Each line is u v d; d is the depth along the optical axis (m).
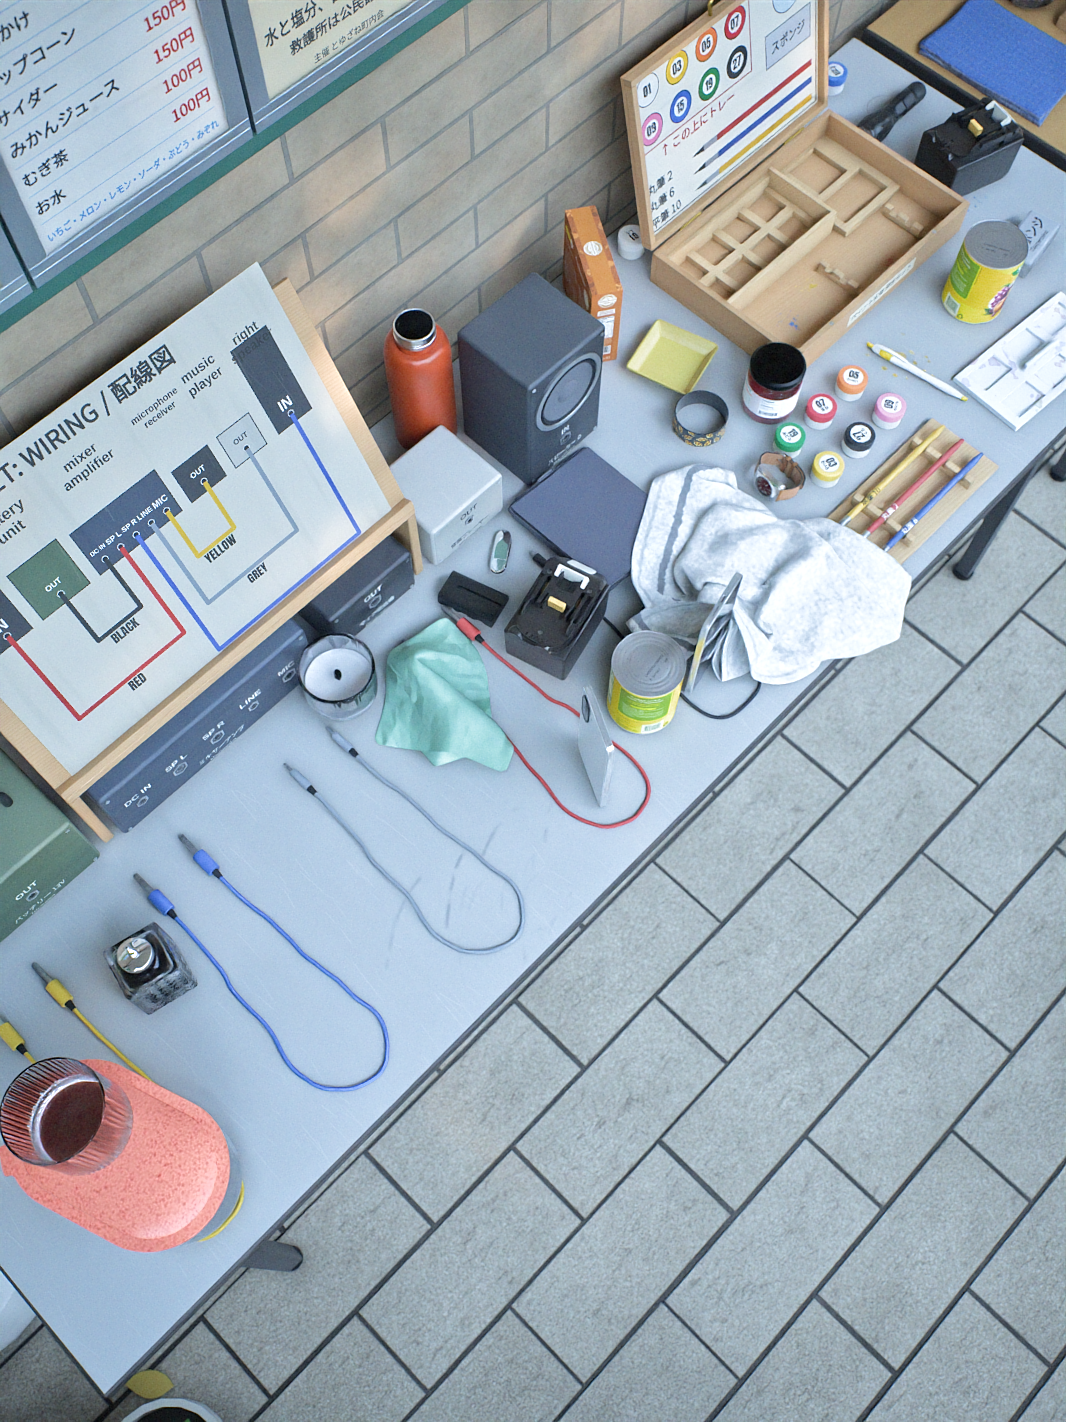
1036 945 2.108
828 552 1.532
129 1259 1.277
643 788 1.466
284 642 1.419
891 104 1.824
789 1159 1.982
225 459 1.296
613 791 1.464
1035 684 2.285
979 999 2.075
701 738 1.489
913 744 2.242
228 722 1.438
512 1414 1.849
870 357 1.694
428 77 1.341
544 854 1.436
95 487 1.224
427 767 1.475
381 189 1.405
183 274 1.271
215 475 1.295
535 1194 1.961
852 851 2.168
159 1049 1.355
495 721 1.497
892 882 2.151
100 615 1.275
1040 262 1.755
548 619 1.466
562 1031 2.054
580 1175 1.972
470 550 1.582
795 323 1.707
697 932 2.115
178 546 1.299
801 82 1.742
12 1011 1.369
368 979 1.383
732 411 1.661
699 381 1.679
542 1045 2.046
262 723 1.495
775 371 1.588
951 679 2.292
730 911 2.130
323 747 1.484
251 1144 1.319
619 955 2.100
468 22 1.331
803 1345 1.884
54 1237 1.285
